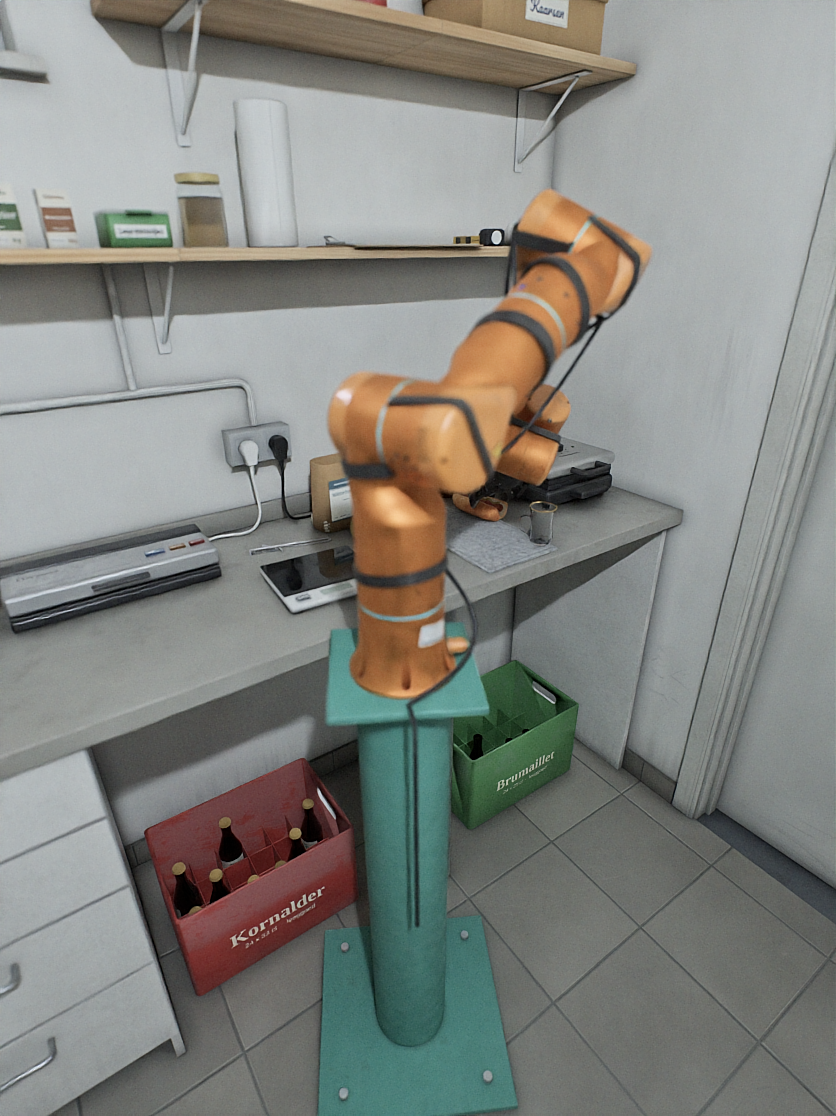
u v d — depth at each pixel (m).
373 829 1.019
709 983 1.399
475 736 2.011
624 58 1.390
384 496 0.765
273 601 1.169
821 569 1.407
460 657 0.949
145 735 1.557
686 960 1.445
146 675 0.967
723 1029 1.316
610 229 0.833
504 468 1.176
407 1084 1.223
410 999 1.203
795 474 1.333
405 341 1.564
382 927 1.126
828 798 1.543
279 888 1.395
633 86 1.389
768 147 1.202
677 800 1.825
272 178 1.112
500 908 1.563
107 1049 1.132
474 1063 1.254
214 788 1.745
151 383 1.264
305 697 1.813
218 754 1.709
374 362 1.536
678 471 1.550
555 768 1.919
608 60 1.320
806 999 1.368
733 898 1.582
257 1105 1.205
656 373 1.529
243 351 1.345
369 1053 1.271
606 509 1.570
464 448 0.675
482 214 1.556
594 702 1.982
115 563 1.161
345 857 1.489
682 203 1.367
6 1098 1.041
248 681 0.994
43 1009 1.017
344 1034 1.302
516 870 1.658
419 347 1.594
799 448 1.300
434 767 0.950
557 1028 1.321
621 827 1.779
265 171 1.104
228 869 1.568
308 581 1.195
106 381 1.217
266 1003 1.369
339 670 0.922
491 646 2.225
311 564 1.260
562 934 1.502
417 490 0.784
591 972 1.422
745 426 1.381
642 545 1.662
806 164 1.158
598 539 1.408
